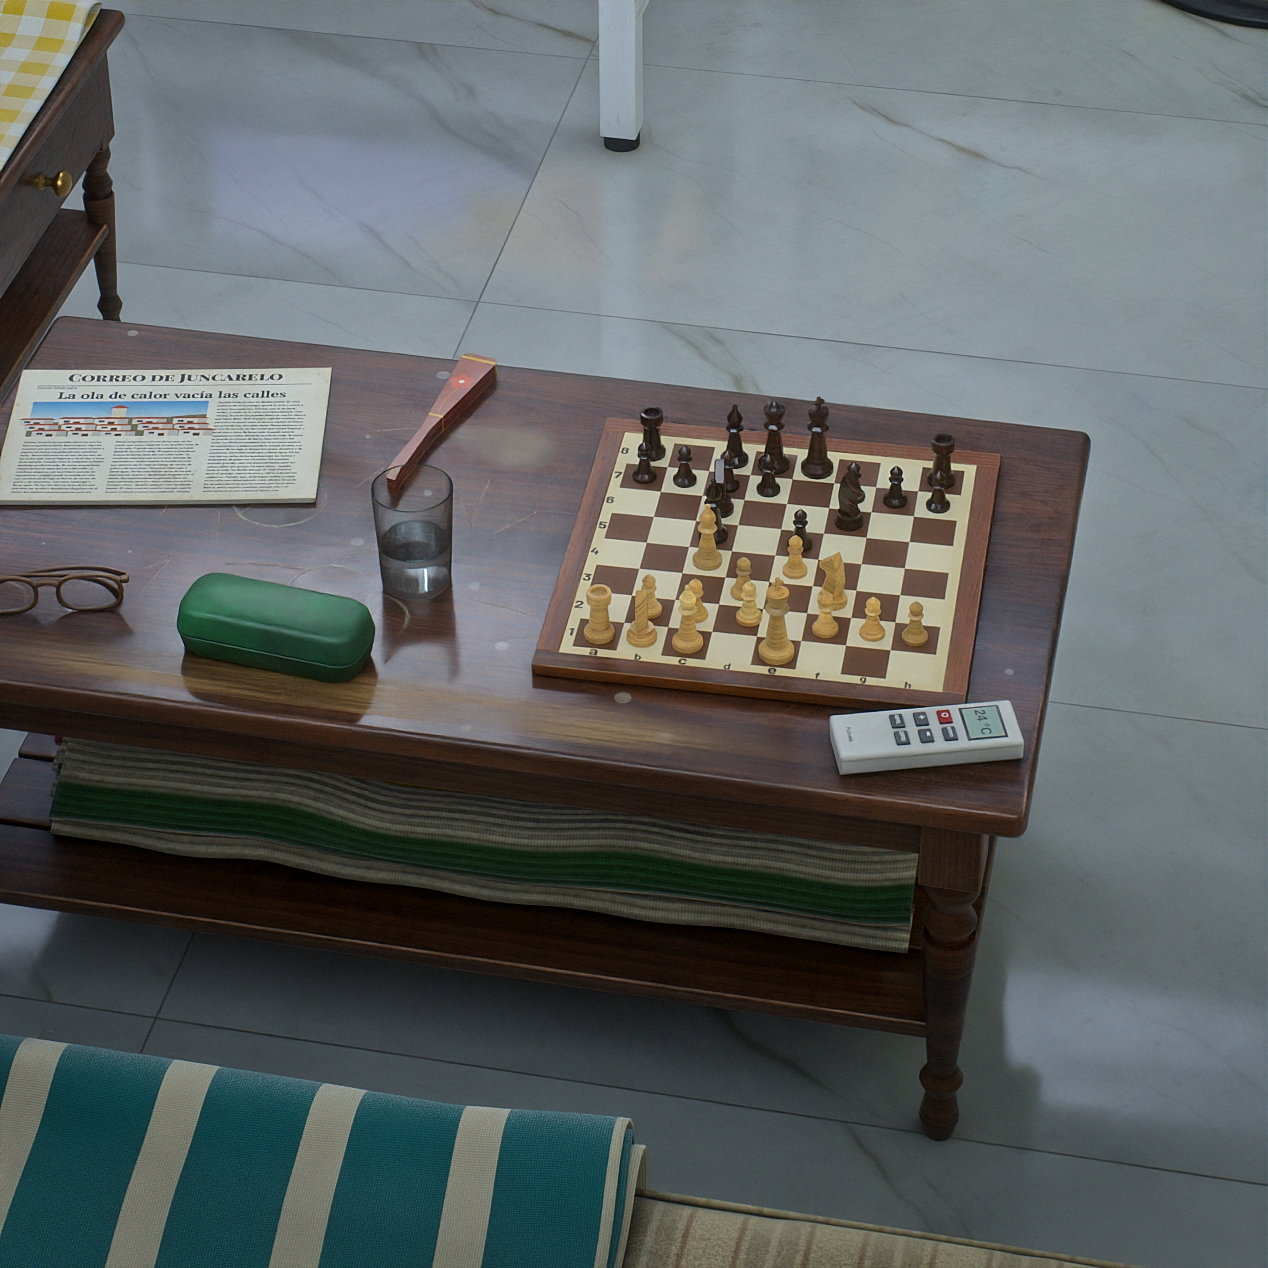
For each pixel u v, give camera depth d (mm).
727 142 4457
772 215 4307
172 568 3029
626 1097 3062
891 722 2815
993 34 4695
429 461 3161
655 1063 3097
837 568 2936
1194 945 3219
